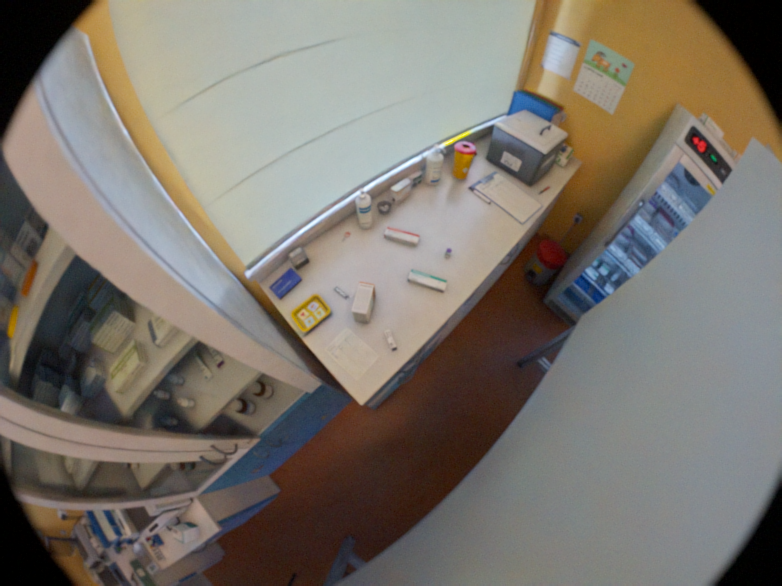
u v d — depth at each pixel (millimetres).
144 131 300
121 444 238
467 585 279
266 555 1059
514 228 1046
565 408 591
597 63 783
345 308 879
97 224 114
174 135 361
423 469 1378
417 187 1140
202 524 605
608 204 1428
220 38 267
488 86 1030
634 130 919
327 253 976
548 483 396
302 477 1336
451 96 927
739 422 79
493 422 1494
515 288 1904
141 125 285
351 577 581
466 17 587
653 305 465
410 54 629
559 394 692
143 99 241
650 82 596
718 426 114
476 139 1361
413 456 1414
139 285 184
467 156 1040
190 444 422
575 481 331
